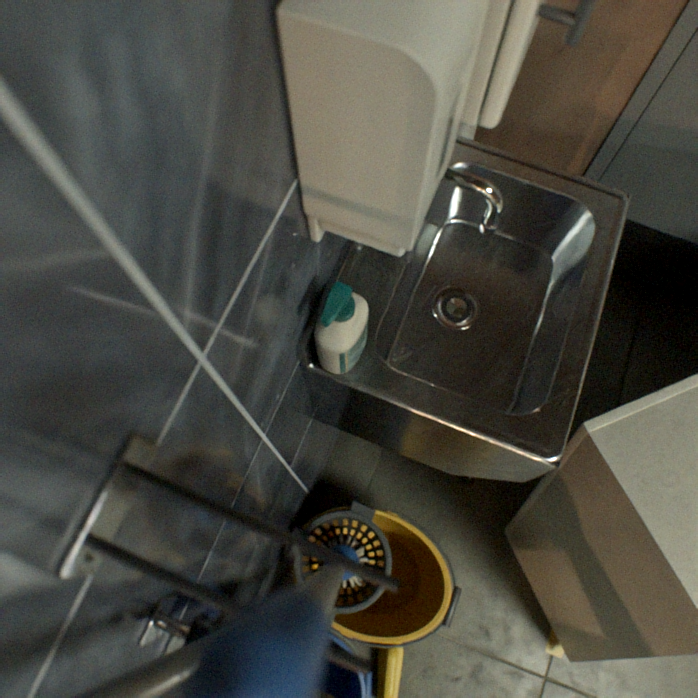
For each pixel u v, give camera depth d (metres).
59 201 0.211
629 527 0.830
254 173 0.378
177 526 0.497
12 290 0.205
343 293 0.596
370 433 0.973
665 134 1.252
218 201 0.342
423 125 0.351
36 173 0.195
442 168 0.493
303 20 0.311
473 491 1.554
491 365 0.893
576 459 0.929
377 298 0.786
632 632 0.941
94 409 0.292
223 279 0.395
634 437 0.847
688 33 1.020
